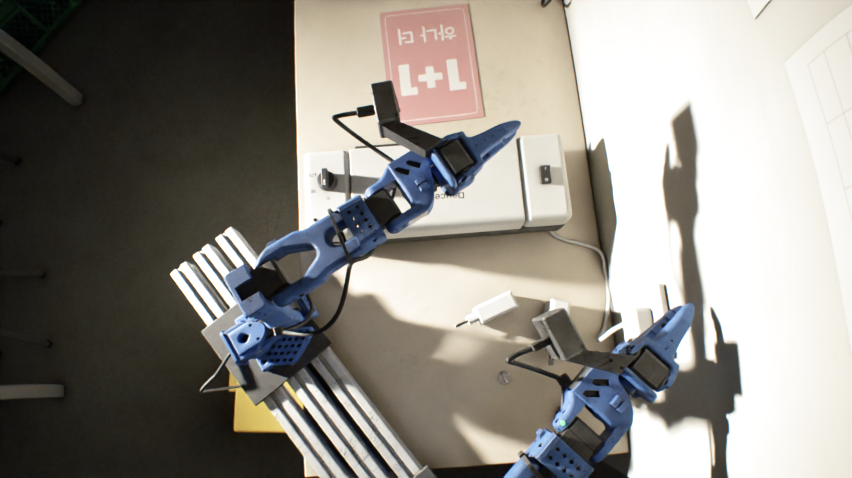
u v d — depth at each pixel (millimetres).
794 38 322
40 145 1679
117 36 1759
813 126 315
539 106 842
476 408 744
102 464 1447
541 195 719
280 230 1588
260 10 1757
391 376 757
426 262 792
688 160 512
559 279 781
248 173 1630
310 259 798
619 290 732
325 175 708
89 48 1755
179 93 1698
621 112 676
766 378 396
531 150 733
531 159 730
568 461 457
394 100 499
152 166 1644
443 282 785
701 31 456
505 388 749
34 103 1718
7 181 1655
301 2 896
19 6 1611
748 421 423
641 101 612
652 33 562
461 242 797
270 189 1617
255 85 1695
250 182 1624
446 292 781
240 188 1620
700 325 512
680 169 531
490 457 730
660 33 542
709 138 468
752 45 377
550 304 732
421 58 865
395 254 796
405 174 519
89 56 1747
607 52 706
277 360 718
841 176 292
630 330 611
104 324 1539
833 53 287
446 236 770
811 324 335
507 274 785
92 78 1726
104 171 1647
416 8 887
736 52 403
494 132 515
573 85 849
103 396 1492
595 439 463
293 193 1612
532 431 736
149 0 1788
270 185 1620
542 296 776
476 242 797
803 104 323
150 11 1776
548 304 745
